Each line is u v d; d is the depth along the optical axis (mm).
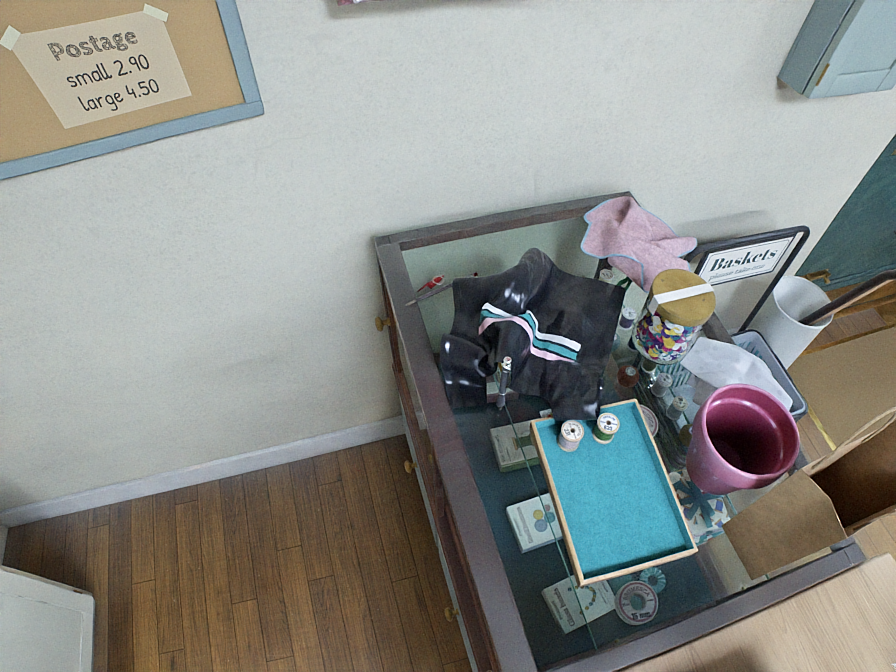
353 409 1606
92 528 1591
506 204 1104
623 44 854
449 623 1464
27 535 1569
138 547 1563
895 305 2121
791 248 1563
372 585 1523
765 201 1328
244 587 1509
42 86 631
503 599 664
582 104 942
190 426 1433
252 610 1473
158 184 827
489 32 782
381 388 1554
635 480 740
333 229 1029
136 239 898
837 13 829
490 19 764
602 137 1019
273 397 1435
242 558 1558
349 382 1481
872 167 1322
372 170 943
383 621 1466
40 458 1343
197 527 1608
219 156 824
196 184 852
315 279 1125
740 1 830
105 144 720
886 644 624
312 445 1685
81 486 1526
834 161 1263
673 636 632
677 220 1298
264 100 771
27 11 565
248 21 667
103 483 1548
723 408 717
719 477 643
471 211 1094
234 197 899
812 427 1795
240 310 1131
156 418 1356
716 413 723
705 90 978
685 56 901
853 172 1324
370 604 1493
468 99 875
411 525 1626
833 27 842
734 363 819
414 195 1018
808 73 915
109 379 1175
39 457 1338
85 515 1614
